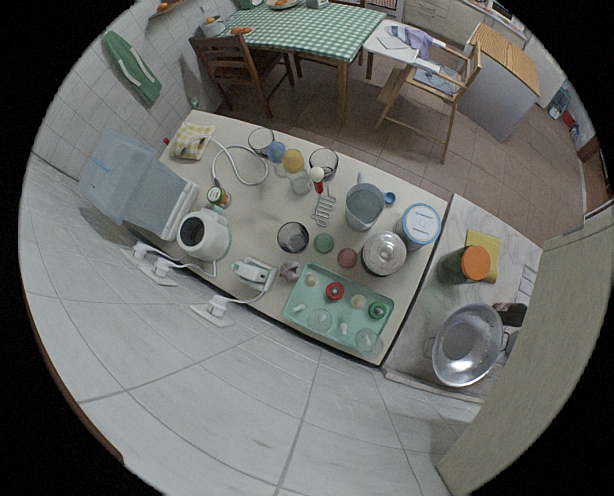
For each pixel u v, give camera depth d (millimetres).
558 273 182
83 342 151
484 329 663
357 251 756
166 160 874
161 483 62
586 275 124
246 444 173
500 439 128
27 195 227
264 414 247
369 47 1102
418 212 635
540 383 130
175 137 833
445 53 1971
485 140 1743
